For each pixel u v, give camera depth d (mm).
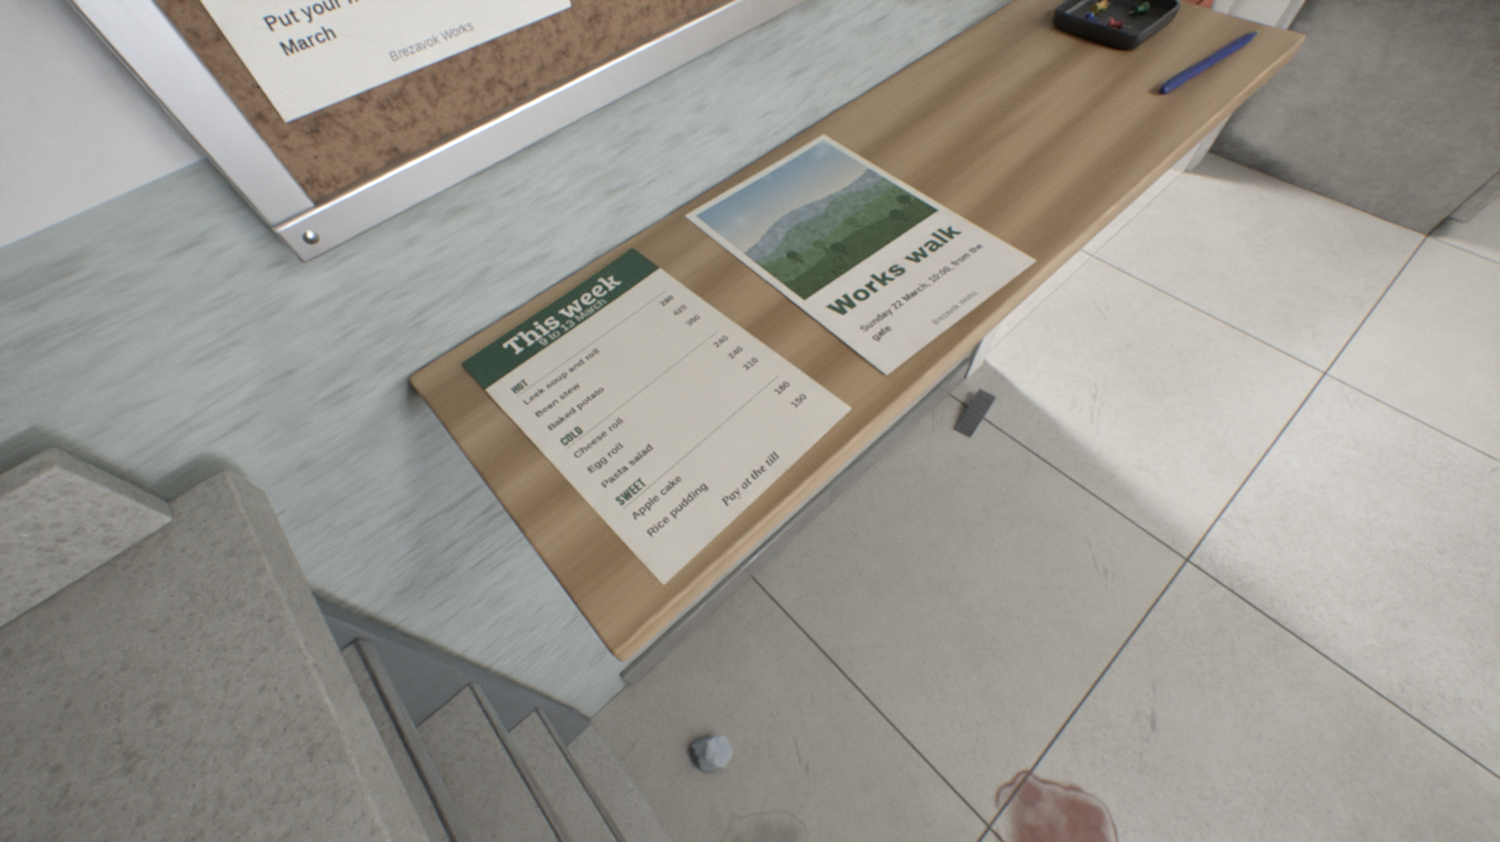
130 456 310
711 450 343
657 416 358
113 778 244
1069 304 1570
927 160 476
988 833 971
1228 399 1378
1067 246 412
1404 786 963
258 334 316
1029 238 419
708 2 360
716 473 335
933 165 472
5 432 269
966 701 1078
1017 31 575
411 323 373
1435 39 1396
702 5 358
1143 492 1270
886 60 533
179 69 221
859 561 1235
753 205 460
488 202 359
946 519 1270
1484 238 1587
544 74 319
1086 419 1377
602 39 329
